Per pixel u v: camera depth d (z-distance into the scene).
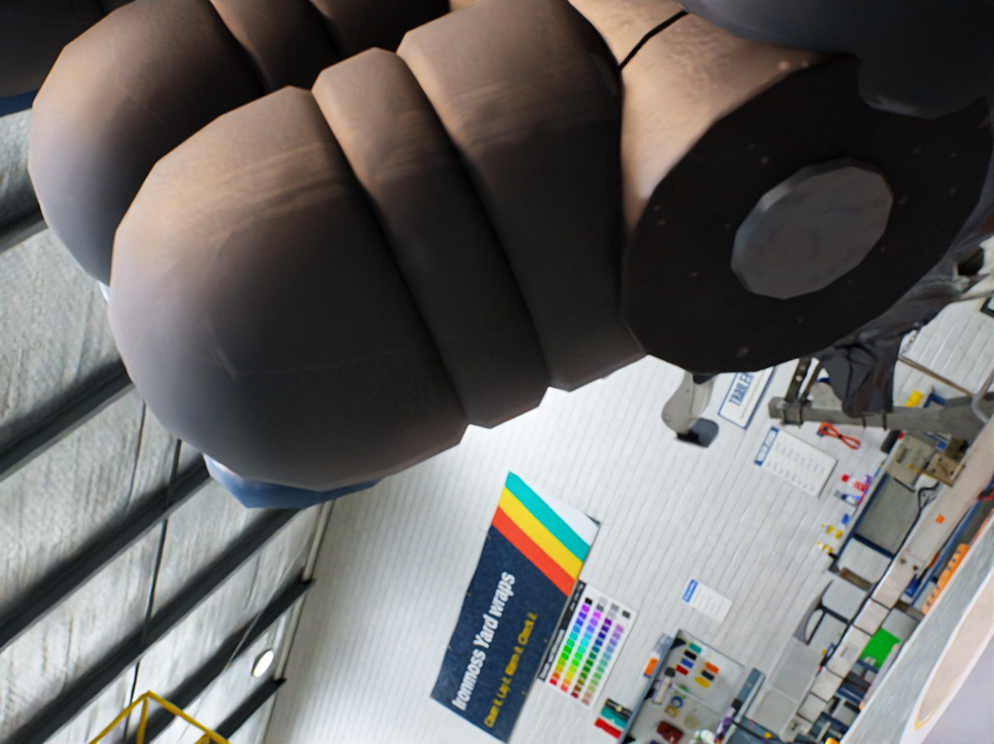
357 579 15.039
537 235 0.067
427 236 0.067
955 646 0.547
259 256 0.067
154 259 0.069
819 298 0.075
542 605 13.879
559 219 0.067
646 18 0.068
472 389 0.072
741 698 13.236
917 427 7.778
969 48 0.065
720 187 0.067
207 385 0.069
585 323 0.071
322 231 0.067
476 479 13.517
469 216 0.067
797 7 0.063
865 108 0.066
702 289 0.071
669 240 0.068
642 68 0.067
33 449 8.622
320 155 0.068
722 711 13.462
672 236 0.068
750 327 0.075
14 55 0.100
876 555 11.779
